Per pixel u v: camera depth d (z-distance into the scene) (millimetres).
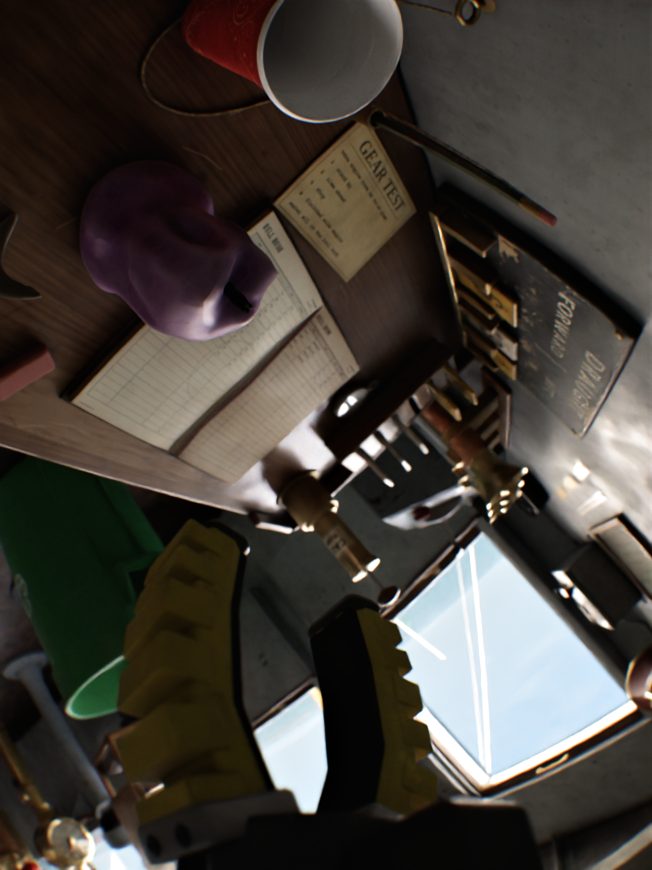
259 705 2265
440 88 312
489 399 883
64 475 1527
